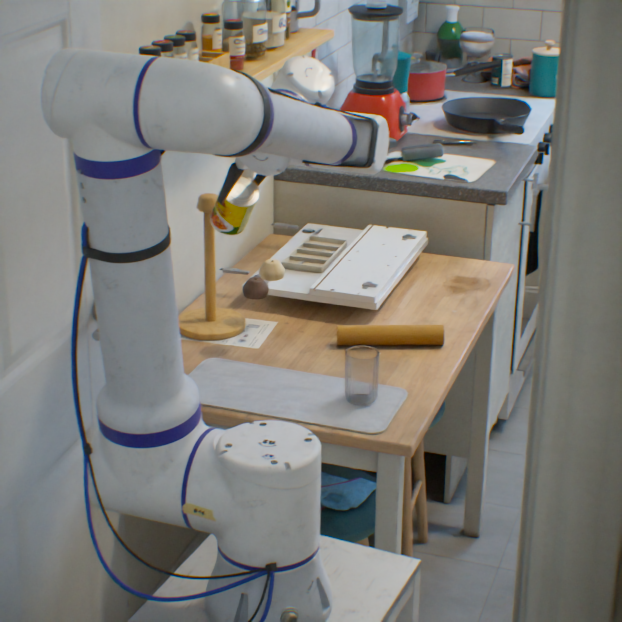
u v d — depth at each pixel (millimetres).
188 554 3224
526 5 4499
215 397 2562
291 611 1986
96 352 2349
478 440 3400
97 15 2192
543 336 1006
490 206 3316
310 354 2761
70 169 2179
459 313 2974
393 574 2162
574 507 1032
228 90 1679
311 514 1973
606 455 1006
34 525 2197
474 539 3498
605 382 986
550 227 1021
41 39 2033
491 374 3335
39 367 2143
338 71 3883
